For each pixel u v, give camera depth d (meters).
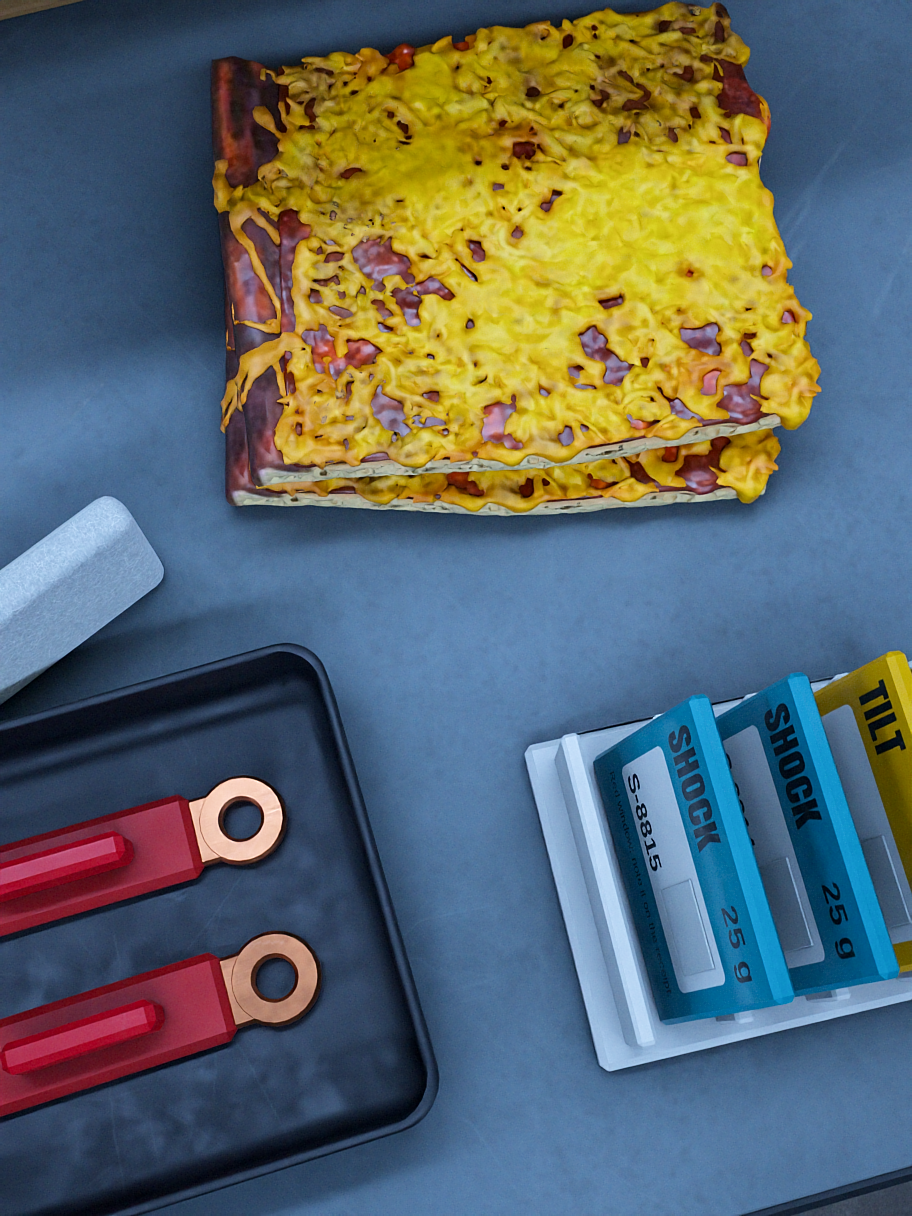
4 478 0.412
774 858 0.337
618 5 0.466
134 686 0.361
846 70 0.458
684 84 0.415
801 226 0.439
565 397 0.382
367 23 0.464
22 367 0.424
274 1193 0.350
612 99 0.413
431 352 0.387
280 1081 0.354
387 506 0.405
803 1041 0.361
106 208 0.442
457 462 0.381
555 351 0.387
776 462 0.413
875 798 0.335
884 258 0.435
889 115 0.452
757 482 0.395
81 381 0.422
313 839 0.374
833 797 0.315
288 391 0.382
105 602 0.381
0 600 0.347
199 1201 0.349
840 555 0.404
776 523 0.407
